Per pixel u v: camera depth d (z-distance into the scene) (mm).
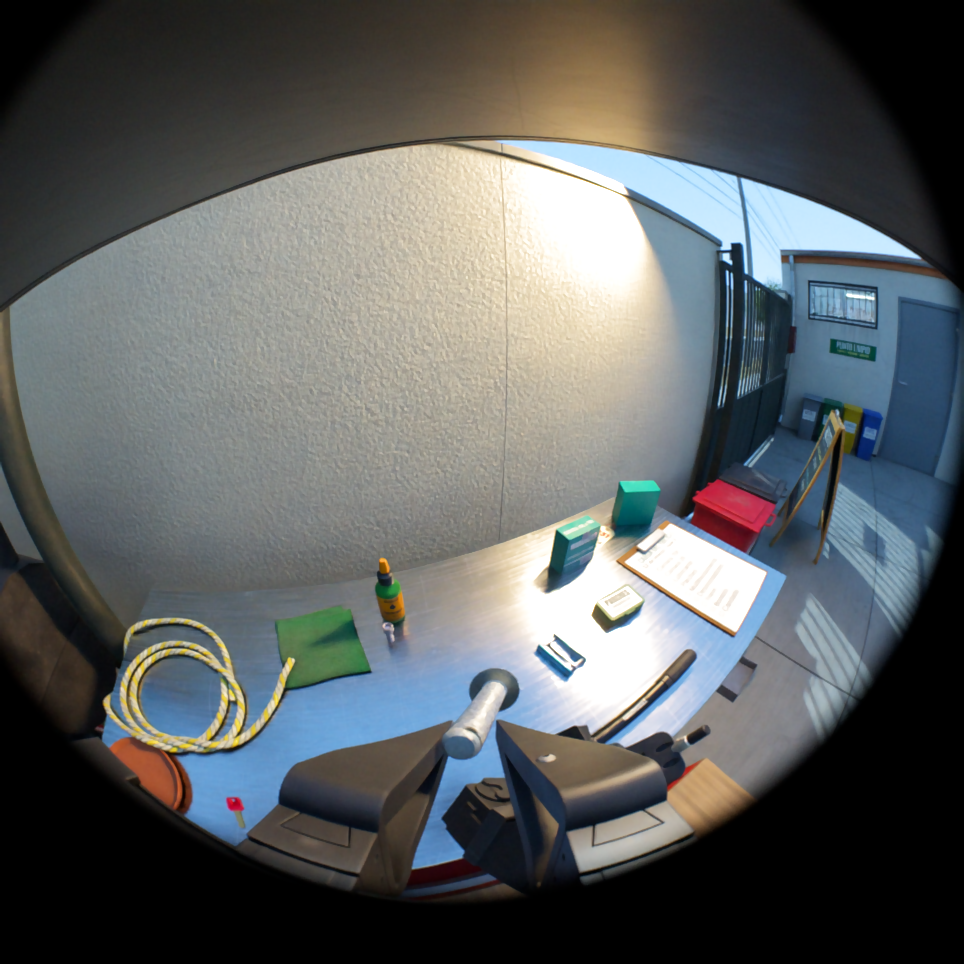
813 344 2299
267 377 696
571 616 425
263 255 638
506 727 58
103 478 530
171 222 524
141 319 540
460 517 974
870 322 1342
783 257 2520
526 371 958
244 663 298
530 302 920
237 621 380
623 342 1108
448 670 343
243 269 627
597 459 1172
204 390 639
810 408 2211
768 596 294
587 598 459
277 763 146
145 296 534
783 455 2122
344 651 362
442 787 150
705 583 399
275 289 666
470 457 942
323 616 429
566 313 977
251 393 687
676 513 1669
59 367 432
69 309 426
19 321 323
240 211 592
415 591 517
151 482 602
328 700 271
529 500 1071
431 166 736
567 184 896
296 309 694
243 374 672
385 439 835
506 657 361
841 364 1872
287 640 362
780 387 2483
